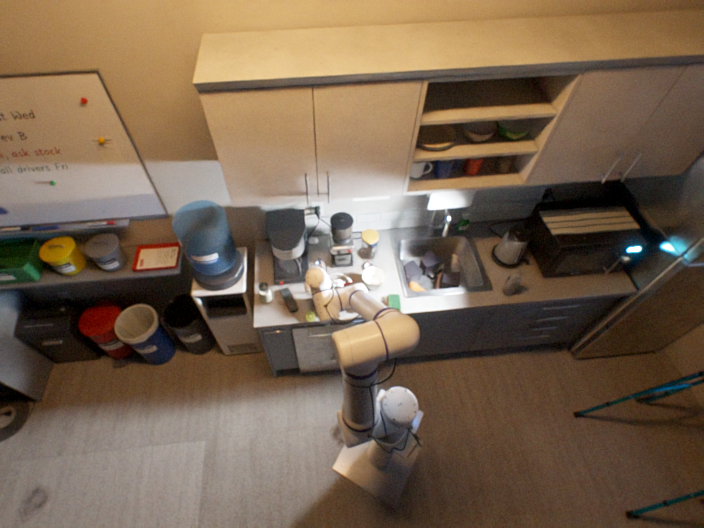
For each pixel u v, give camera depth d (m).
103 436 2.657
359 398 1.438
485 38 1.481
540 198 2.479
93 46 1.519
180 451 2.601
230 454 2.590
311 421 2.709
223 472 2.528
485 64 1.369
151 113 1.764
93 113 1.723
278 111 1.449
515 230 2.250
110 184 2.042
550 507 2.410
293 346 2.486
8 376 2.519
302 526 2.358
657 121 1.663
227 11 1.469
